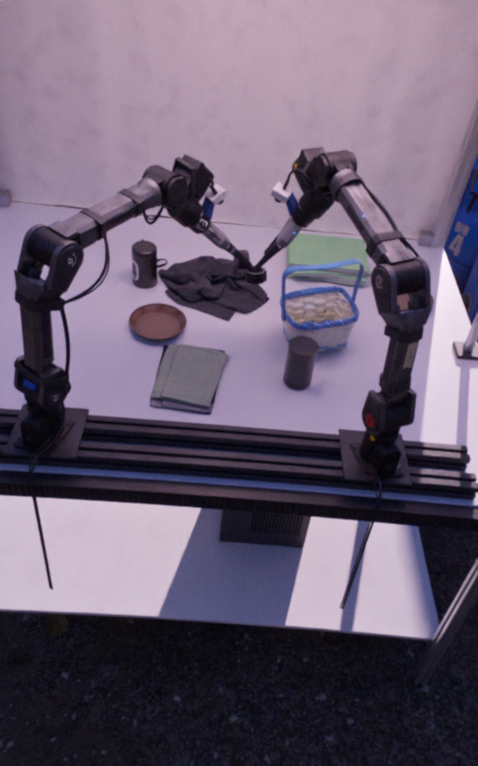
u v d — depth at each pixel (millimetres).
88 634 2015
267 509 1370
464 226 3186
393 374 1223
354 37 1769
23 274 1160
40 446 1318
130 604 1850
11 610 1819
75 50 1811
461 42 1774
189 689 1925
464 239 3217
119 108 1908
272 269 1961
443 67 1813
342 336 1651
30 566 1911
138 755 1800
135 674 1943
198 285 1798
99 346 1645
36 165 2029
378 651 2053
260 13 1736
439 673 2024
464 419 1564
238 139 1953
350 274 1914
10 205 2089
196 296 1801
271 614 1862
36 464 1357
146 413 1491
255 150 1972
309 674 1984
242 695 1926
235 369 1625
